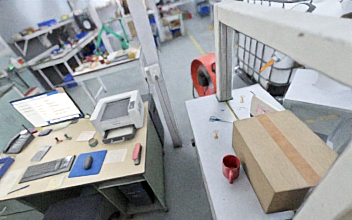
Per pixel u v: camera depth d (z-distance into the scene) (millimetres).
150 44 1195
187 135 2083
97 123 1173
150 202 1382
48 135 1465
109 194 1211
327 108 948
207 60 1936
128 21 7644
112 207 1594
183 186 1585
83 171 1036
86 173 1017
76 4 6814
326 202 400
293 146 623
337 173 351
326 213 408
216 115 1143
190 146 1937
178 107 2586
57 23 4740
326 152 577
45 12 4862
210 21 6402
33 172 1116
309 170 545
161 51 4979
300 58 381
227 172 750
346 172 329
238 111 1121
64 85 4713
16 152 1343
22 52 3796
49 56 3973
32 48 4107
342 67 292
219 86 1164
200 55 4002
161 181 1450
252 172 685
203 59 1965
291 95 1069
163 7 7295
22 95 3019
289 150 615
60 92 1176
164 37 5628
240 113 1102
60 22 5338
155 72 1296
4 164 1216
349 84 286
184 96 2785
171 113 1625
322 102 963
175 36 5849
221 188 759
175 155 1889
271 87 2024
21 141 1412
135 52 2672
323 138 1357
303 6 649
